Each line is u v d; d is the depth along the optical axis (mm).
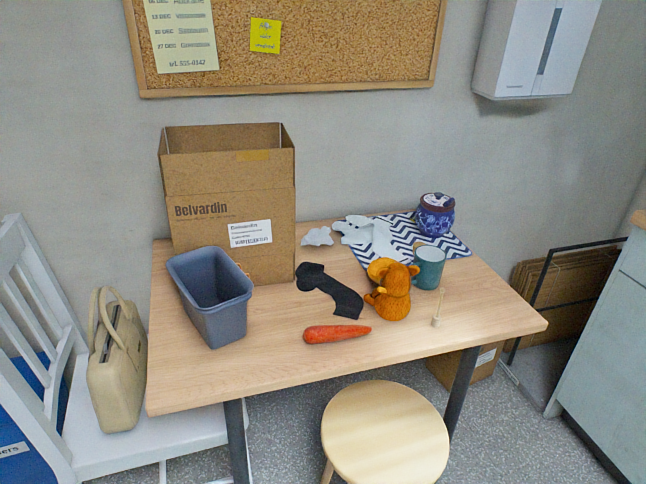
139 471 1468
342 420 1147
